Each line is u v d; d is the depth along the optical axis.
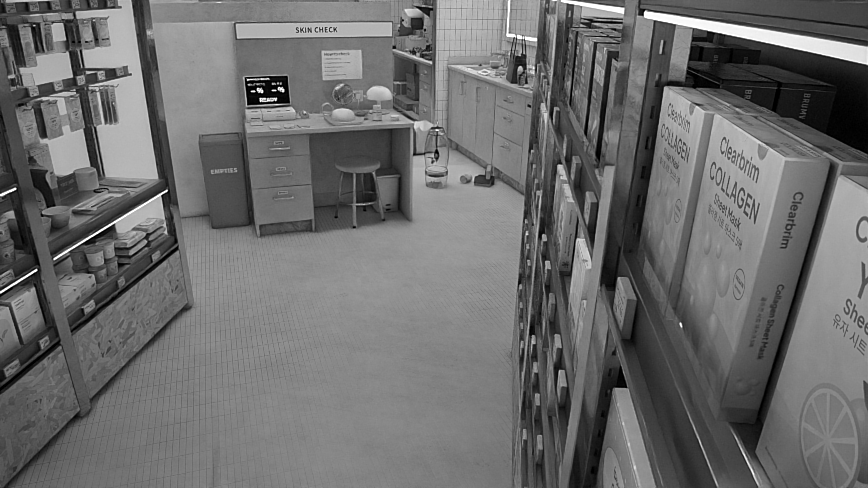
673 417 0.412
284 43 4.245
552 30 1.926
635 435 0.597
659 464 0.393
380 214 4.671
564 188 1.331
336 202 4.848
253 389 2.617
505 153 5.281
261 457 2.236
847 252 0.269
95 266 2.522
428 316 3.241
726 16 0.313
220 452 2.252
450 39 6.210
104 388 2.585
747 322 0.345
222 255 3.907
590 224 0.793
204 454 2.239
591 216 0.788
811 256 0.327
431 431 2.396
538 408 1.399
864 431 0.247
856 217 0.263
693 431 0.369
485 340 3.031
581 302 0.964
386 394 2.610
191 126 4.295
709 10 0.342
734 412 0.371
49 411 2.194
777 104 0.640
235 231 4.292
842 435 0.263
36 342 2.132
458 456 2.269
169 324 3.098
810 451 0.288
